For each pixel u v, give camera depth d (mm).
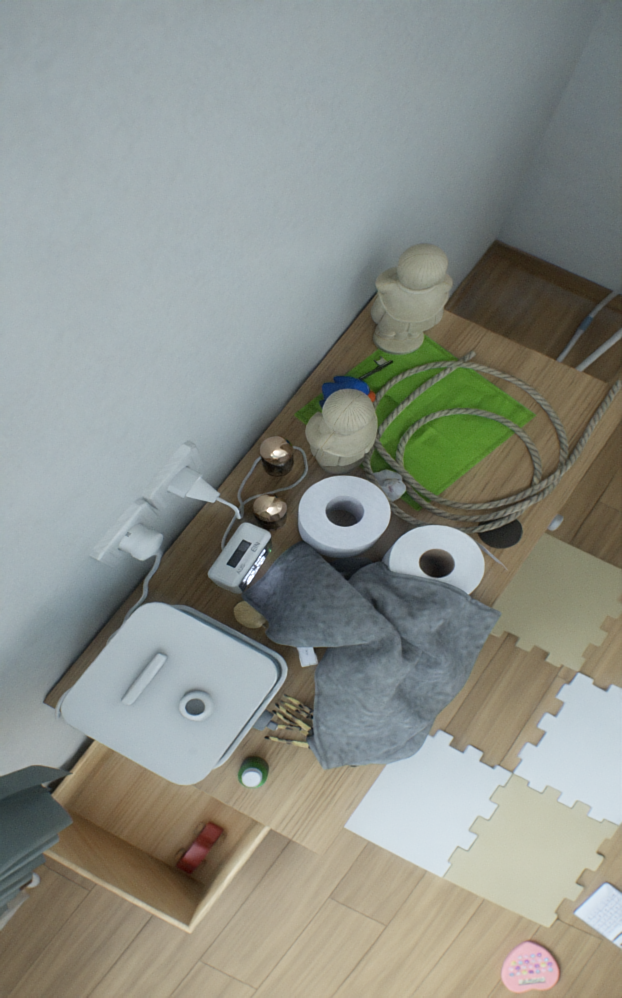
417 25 607
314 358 1071
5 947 1584
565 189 1722
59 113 331
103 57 328
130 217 438
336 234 796
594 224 1782
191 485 816
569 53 1242
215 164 483
